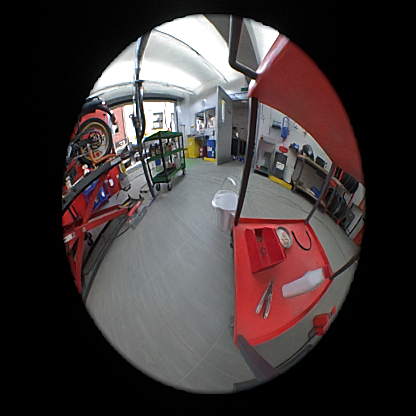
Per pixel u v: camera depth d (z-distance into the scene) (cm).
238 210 40.7
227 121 190.7
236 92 144.8
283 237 36.8
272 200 110.7
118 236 50.8
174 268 47.1
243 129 433.0
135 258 43.2
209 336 17.7
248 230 37.1
